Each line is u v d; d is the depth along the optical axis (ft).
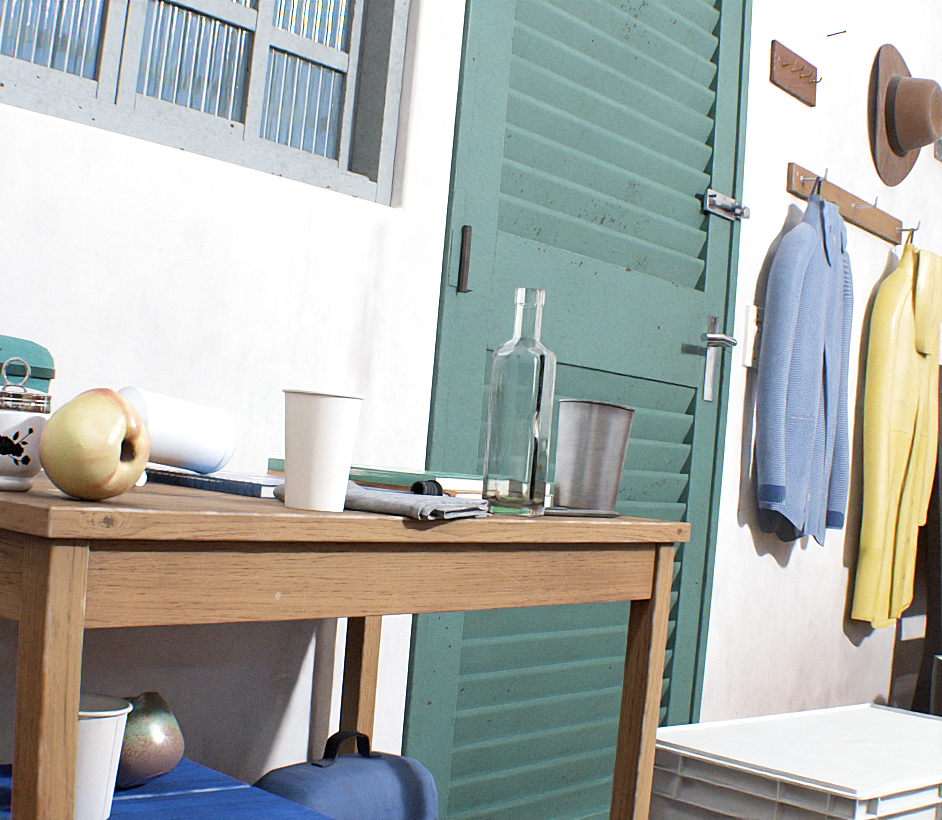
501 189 7.197
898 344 10.844
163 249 5.403
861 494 11.011
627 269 8.054
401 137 6.538
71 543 3.165
